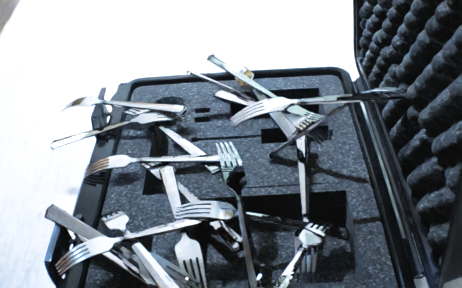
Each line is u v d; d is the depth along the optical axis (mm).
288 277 558
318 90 868
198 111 845
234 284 629
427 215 563
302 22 1221
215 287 569
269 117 891
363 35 798
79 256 556
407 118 607
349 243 663
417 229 573
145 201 683
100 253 558
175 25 1253
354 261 629
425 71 506
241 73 825
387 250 590
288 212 695
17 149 912
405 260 568
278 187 687
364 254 589
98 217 663
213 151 754
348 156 725
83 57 1165
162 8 1341
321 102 595
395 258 569
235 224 707
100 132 783
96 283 581
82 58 1161
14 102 1040
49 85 1080
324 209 692
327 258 649
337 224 693
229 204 634
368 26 761
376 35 723
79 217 650
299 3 1308
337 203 686
